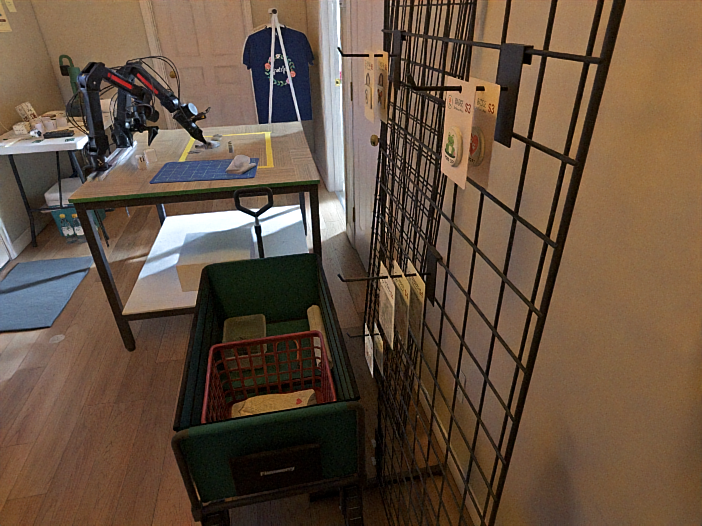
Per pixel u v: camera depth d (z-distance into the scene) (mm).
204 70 4283
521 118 916
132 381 1991
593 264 757
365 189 2516
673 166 586
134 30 3944
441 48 1165
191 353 1346
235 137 2559
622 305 703
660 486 670
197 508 1225
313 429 1197
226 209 3707
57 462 1638
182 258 2185
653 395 663
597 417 792
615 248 703
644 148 627
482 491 1348
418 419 1775
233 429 1100
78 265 2906
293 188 1903
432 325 1628
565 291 840
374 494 1504
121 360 2114
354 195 2852
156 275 2346
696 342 583
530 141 412
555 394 911
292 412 1128
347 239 3177
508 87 431
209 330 1729
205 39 4158
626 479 739
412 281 733
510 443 529
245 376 1677
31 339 2266
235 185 1850
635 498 724
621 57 648
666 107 586
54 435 1744
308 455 1179
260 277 1861
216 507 1247
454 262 1355
